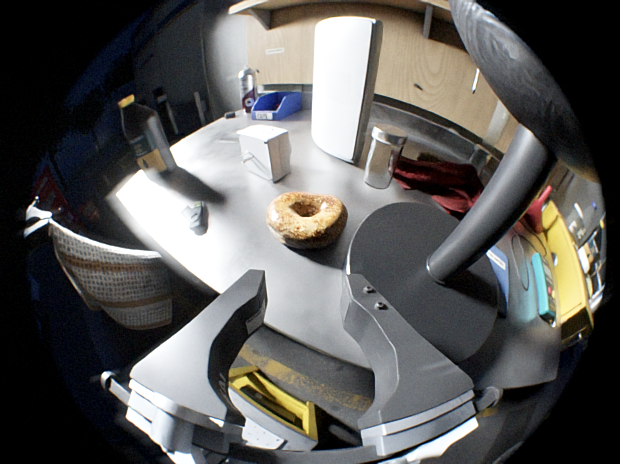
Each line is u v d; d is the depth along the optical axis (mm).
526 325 131
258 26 297
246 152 253
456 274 125
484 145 392
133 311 164
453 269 122
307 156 330
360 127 246
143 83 601
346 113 238
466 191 274
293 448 252
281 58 428
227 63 499
